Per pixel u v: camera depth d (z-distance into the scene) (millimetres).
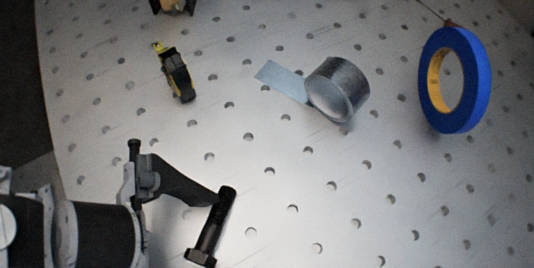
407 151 367
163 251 315
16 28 1443
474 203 337
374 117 401
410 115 389
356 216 333
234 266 310
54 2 494
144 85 406
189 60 424
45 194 558
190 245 319
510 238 315
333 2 479
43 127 1165
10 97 1234
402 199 341
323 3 478
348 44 439
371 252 316
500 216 328
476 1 505
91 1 488
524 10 557
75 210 192
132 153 268
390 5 482
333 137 375
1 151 1113
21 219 157
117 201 244
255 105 393
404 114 390
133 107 391
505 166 358
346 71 331
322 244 320
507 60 441
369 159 362
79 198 338
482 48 276
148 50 433
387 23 462
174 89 393
